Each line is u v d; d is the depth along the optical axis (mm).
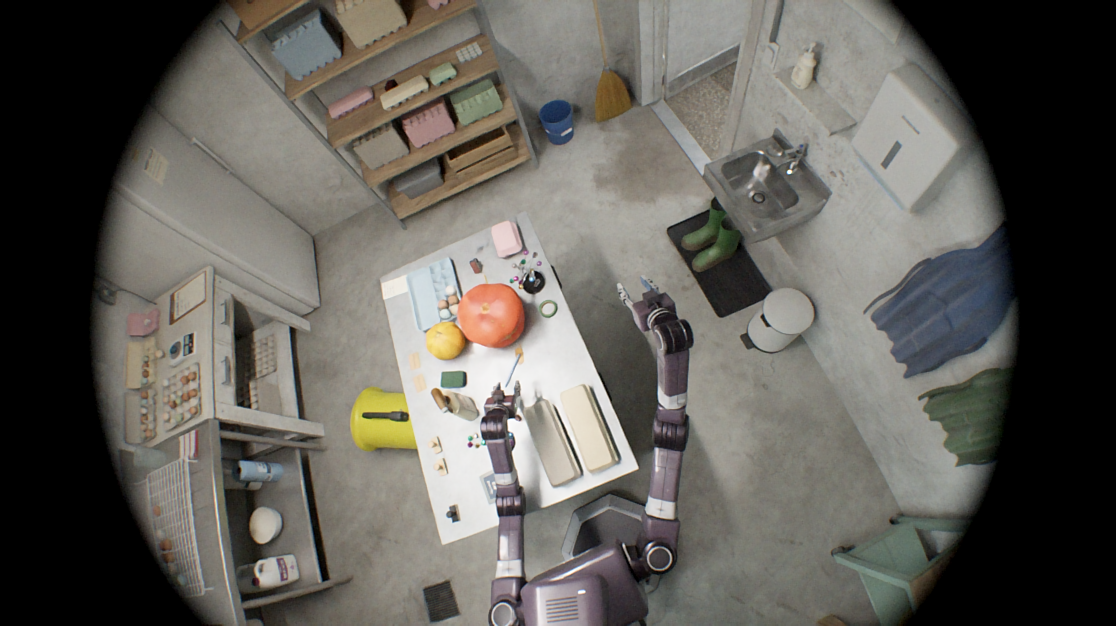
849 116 1262
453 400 1365
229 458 2364
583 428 1361
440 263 1770
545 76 2806
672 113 2971
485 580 2121
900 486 1777
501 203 2990
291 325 2784
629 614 934
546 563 2096
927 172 942
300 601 2254
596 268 2647
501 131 3040
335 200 3067
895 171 1051
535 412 1412
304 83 1931
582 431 1358
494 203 3003
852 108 1241
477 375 1580
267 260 2528
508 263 1732
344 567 2284
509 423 1488
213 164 2293
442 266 1776
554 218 2850
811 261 1871
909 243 1251
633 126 3003
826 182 1540
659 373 976
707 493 2063
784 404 2135
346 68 1905
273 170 2626
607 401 1445
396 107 2264
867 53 1067
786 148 1667
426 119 2486
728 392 2218
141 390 1952
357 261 3078
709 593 1894
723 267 2472
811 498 1947
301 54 1825
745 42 1590
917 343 1296
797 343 2230
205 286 2093
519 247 1697
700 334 2361
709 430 2170
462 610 2085
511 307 1443
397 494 2383
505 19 2348
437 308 1682
